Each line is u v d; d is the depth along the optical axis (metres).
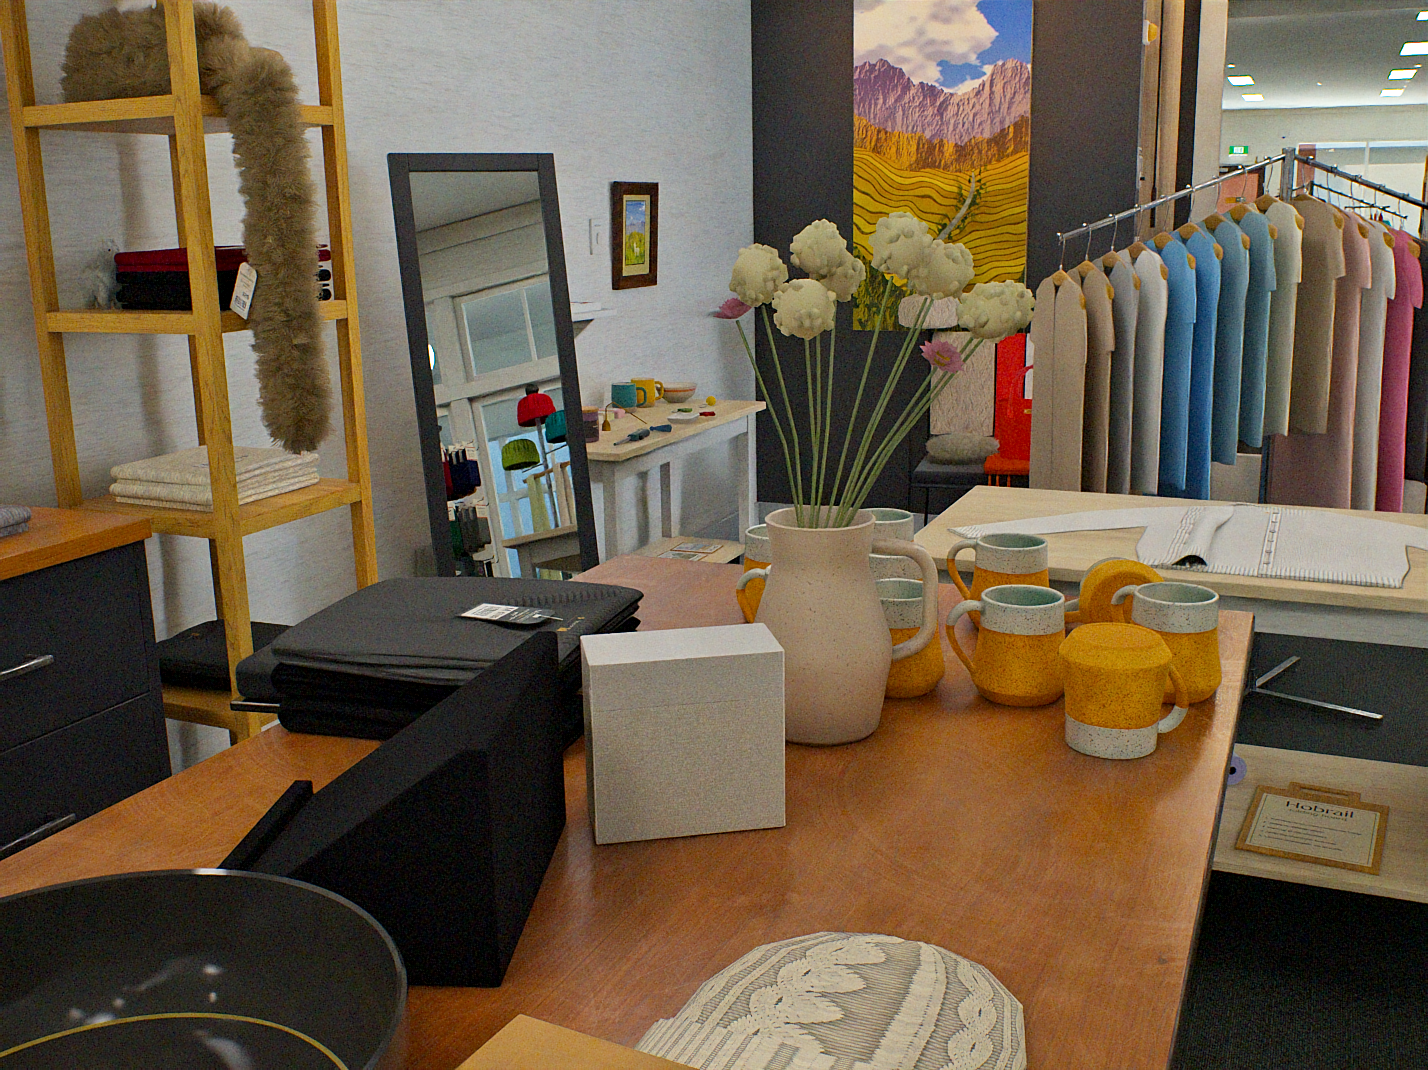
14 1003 0.792
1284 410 3.452
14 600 2.027
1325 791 2.716
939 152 5.306
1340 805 2.645
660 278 4.954
